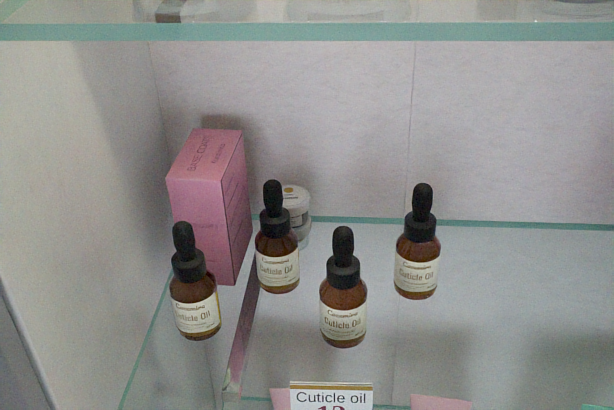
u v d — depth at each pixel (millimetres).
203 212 466
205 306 444
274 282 488
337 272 418
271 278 486
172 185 456
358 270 421
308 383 394
